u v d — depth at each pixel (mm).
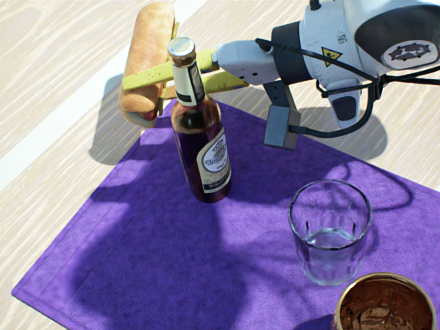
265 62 769
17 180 911
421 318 707
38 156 929
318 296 772
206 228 835
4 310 810
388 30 634
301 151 882
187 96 717
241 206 847
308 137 897
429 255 784
